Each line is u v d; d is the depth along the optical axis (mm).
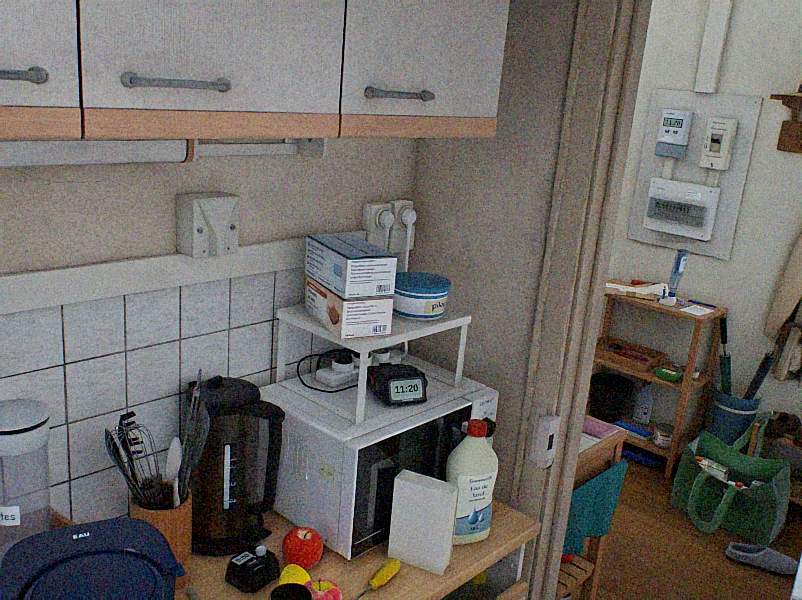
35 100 864
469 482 1546
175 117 992
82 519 1428
